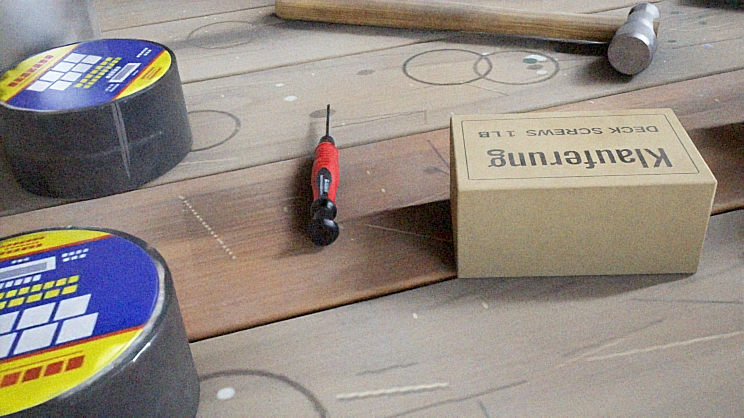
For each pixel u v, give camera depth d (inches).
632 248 13.65
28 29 20.71
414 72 22.03
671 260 13.77
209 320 13.69
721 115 18.84
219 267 14.95
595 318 13.18
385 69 22.32
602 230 13.46
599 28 22.03
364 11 24.45
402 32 24.60
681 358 12.30
